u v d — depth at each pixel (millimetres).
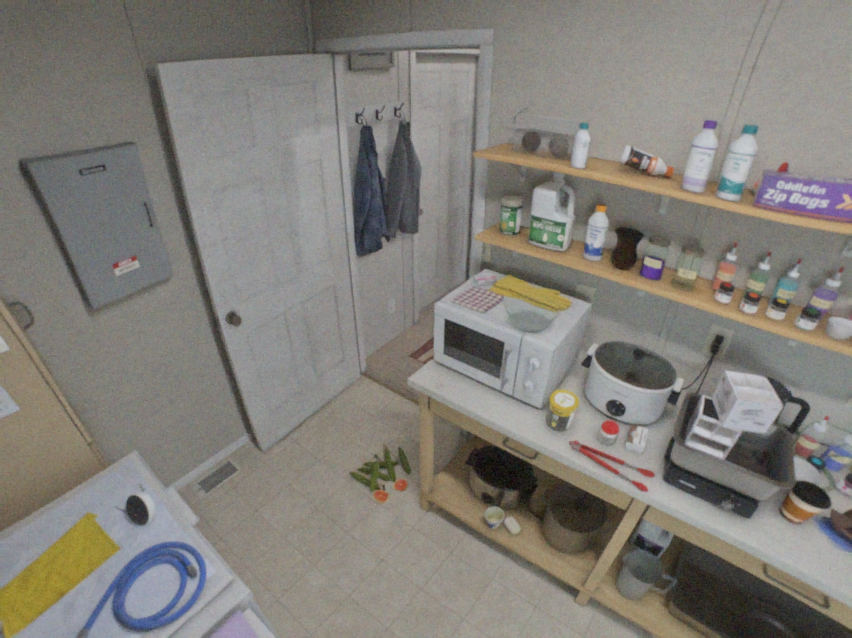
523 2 1294
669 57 1119
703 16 1030
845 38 910
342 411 2724
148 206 1503
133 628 815
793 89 986
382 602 1708
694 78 1104
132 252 1538
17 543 970
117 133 1421
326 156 2104
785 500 1045
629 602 1523
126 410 1804
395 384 2942
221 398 2247
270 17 1715
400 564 1863
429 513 2100
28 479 1091
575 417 1430
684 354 1493
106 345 1646
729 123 1096
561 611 1649
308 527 2021
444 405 1618
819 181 879
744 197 1052
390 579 1800
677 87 1142
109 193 1396
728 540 1031
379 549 1929
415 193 2732
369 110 2369
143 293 1717
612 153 1356
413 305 3460
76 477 1198
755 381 1108
